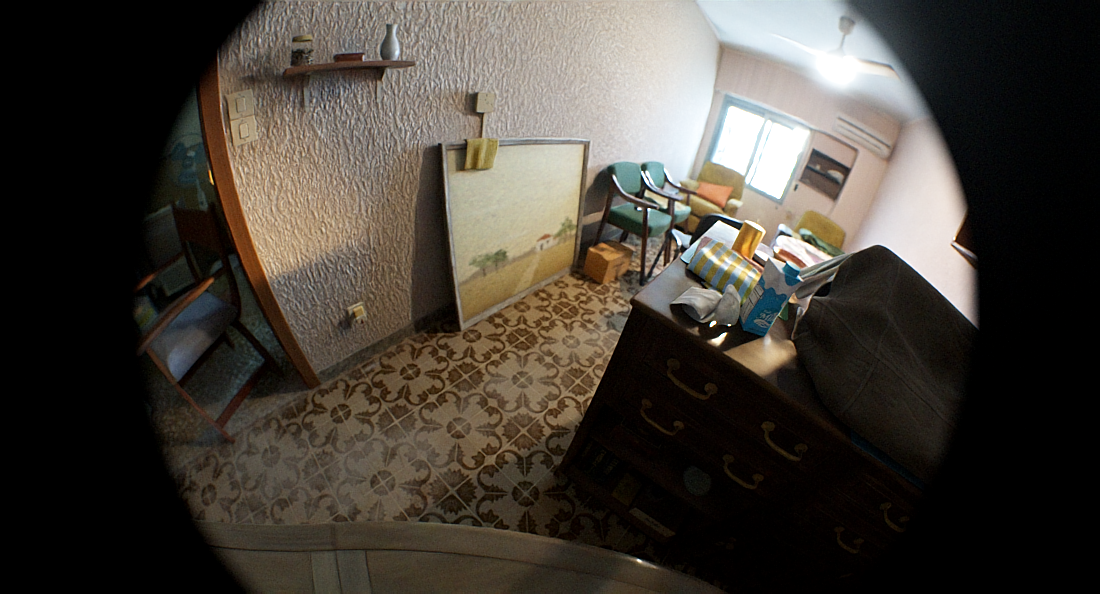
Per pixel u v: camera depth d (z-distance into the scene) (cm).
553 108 144.6
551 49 118.1
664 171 284.0
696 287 58.0
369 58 66.8
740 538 56.9
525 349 160.1
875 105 174.2
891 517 26.5
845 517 34.6
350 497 82.8
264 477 73.9
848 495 34.2
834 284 40.9
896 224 162.4
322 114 66.8
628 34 147.2
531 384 142.8
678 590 26.8
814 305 39.9
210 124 38.3
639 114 213.3
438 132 105.3
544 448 117.6
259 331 126.6
